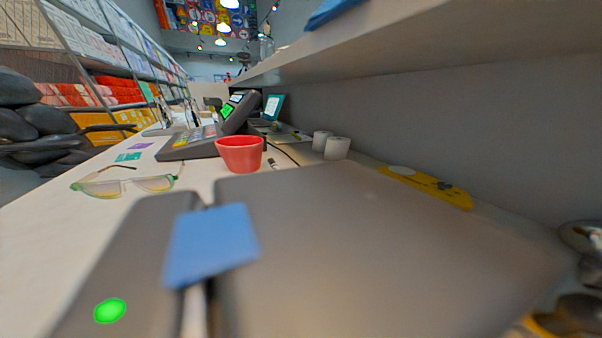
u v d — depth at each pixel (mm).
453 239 76
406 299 53
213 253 64
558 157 227
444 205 100
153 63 3675
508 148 265
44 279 164
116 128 1267
